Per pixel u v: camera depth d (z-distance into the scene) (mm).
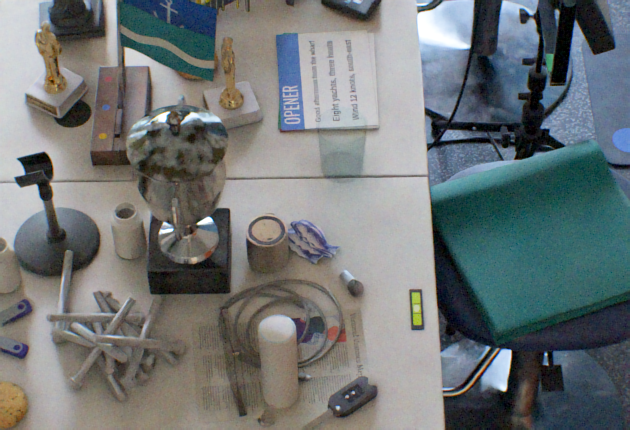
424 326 2296
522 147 3137
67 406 2217
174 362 2250
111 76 2565
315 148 2509
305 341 2282
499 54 3625
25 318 2312
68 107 2564
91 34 2662
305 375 2237
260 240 2318
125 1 2398
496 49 3621
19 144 2523
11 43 2665
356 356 2265
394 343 2278
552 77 2747
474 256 2612
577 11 2653
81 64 2631
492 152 3501
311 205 2438
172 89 2592
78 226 2397
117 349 2179
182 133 2137
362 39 2651
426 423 2194
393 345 2276
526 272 2592
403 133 2526
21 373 2252
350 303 2323
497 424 3027
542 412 3035
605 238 2633
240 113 2526
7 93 2593
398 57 2631
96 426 2197
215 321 2305
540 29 2916
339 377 2243
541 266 2599
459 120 3545
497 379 3097
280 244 2319
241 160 2496
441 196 2665
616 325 2548
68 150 2514
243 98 2542
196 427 2194
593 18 2660
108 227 2416
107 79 2560
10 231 2413
